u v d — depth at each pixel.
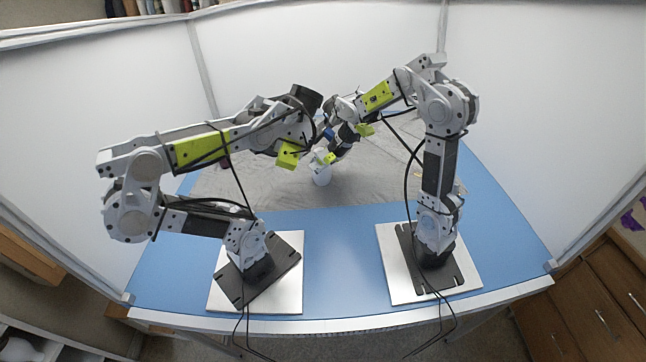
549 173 0.496
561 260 0.432
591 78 0.333
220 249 0.612
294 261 0.551
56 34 0.294
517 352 0.918
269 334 0.448
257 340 1.151
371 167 0.853
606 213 0.319
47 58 0.300
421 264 0.500
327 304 0.484
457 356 0.982
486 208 0.655
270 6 0.859
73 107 0.376
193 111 0.973
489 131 0.762
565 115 0.420
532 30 0.458
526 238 0.546
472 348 0.997
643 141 0.252
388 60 1.055
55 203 0.334
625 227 0.497
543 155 0.513
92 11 0.808
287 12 0.885
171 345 1.086
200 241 0.635
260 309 0.466
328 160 0.633
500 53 0.612
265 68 1.059
